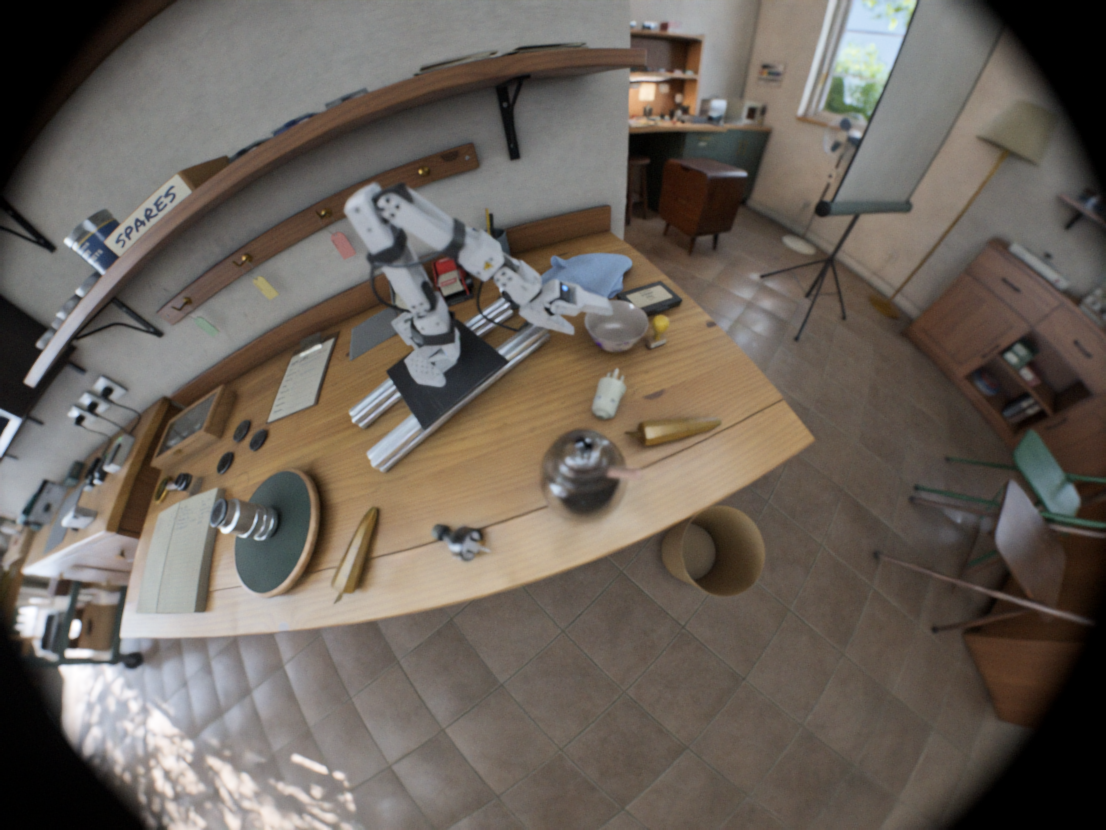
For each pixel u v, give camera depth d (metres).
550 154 0.481
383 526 0.317
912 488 0.777
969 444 0.776
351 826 0.364
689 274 1.747
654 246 1.997
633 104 1.730
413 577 0.279
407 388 0.390
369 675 0.717
